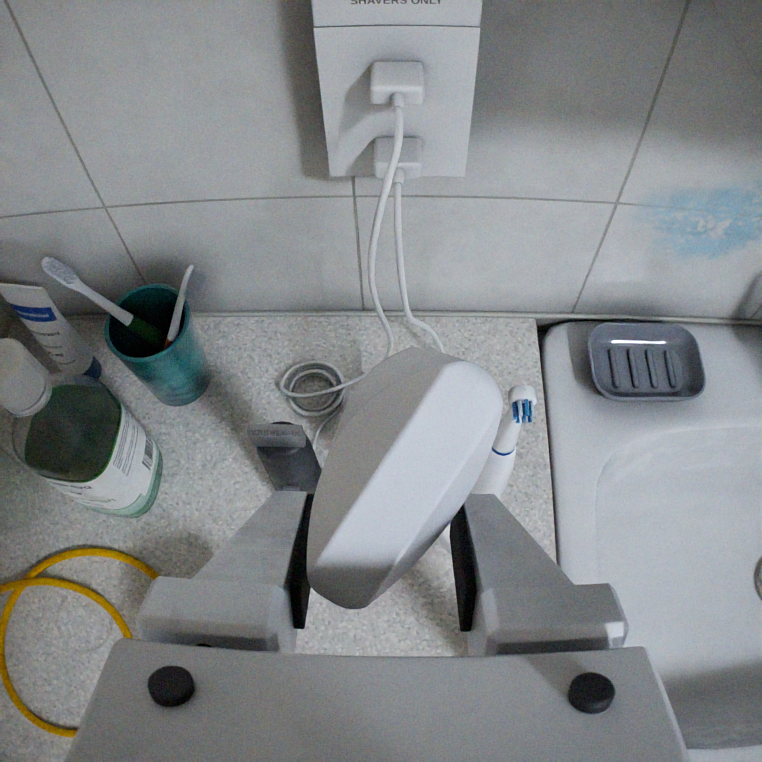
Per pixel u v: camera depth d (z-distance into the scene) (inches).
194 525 20.70
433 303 23.45
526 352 23.13
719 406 21.85
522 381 22.62
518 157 16.80
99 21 12.79
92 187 18.00
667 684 22.19
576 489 20.77
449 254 20.84
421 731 2.73
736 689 21.74
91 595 19.32
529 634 3.47
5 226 19.45
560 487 20.83
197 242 20.51
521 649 3.48
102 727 2.65
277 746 2.64
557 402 22.21
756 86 13.55
